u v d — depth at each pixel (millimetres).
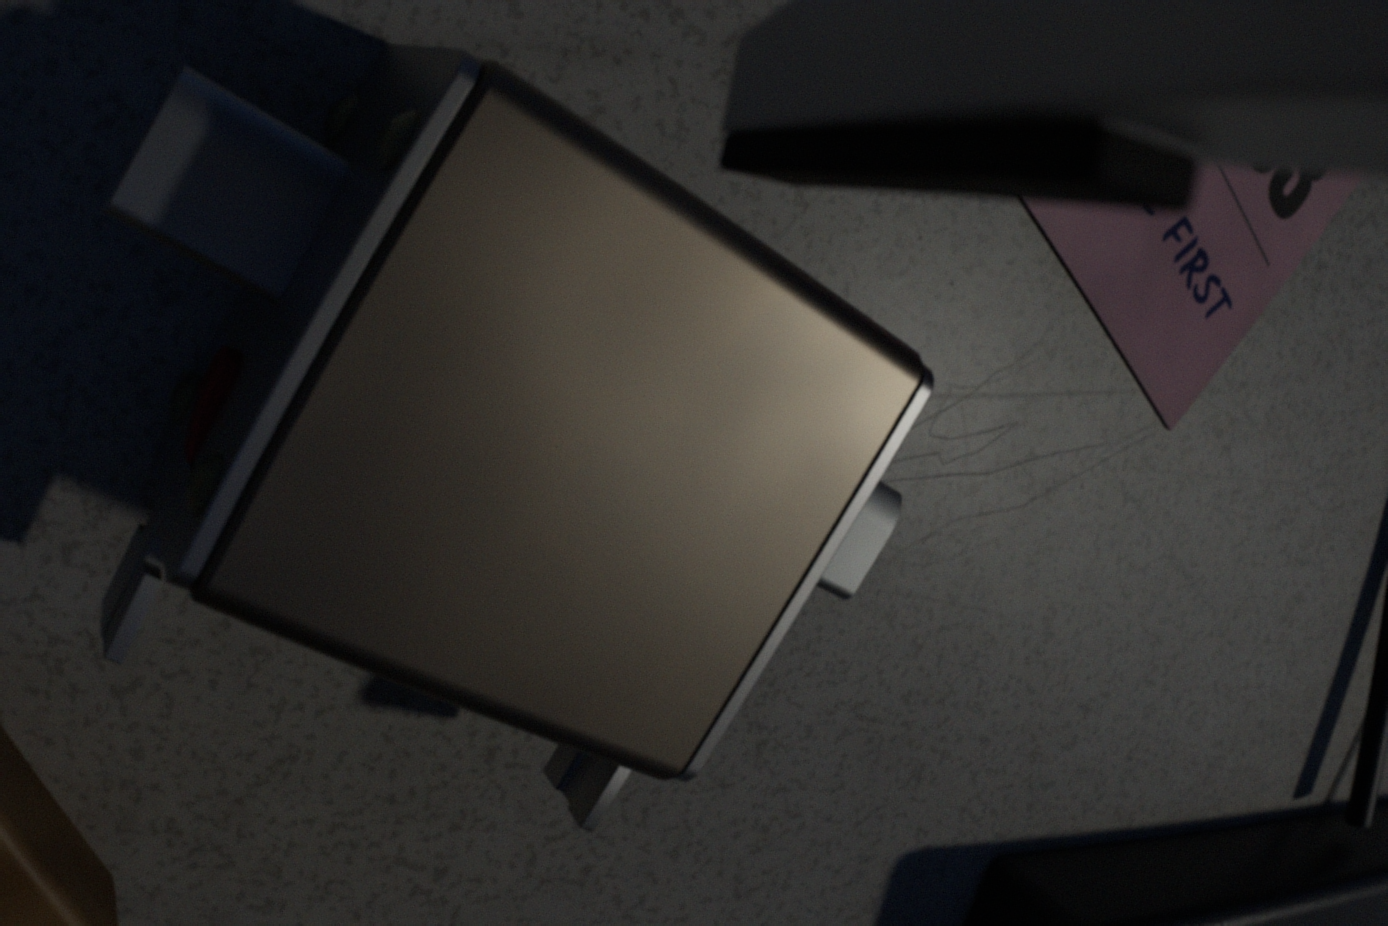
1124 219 152
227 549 85
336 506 88
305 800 127
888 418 107
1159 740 191
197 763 120
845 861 167
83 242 100
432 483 91
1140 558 174
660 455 98
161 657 115
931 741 167
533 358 91
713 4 120
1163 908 174
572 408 94
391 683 128
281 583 88
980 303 146
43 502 105
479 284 87
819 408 104
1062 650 173
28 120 95
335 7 104
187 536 86
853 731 159
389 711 128
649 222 92
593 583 99
